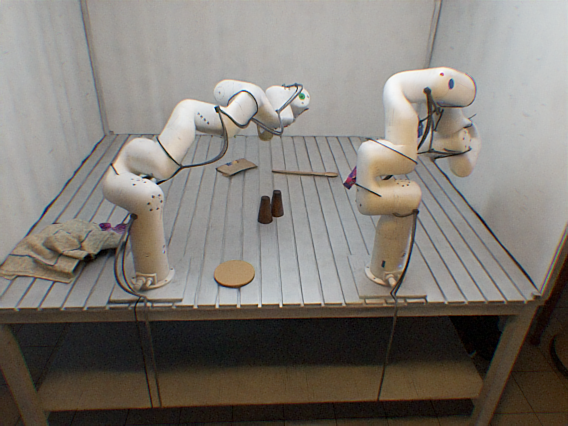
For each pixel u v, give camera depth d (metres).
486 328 2.141
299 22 2.114
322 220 1.670
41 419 1.510
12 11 1.446
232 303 1.270
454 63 1.951
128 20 2.068
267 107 1.455
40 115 1.624
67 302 1.252
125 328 1.847
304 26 2.123
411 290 1.323
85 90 2.072
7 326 1.304
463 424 1.788
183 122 1.217
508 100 1.535
